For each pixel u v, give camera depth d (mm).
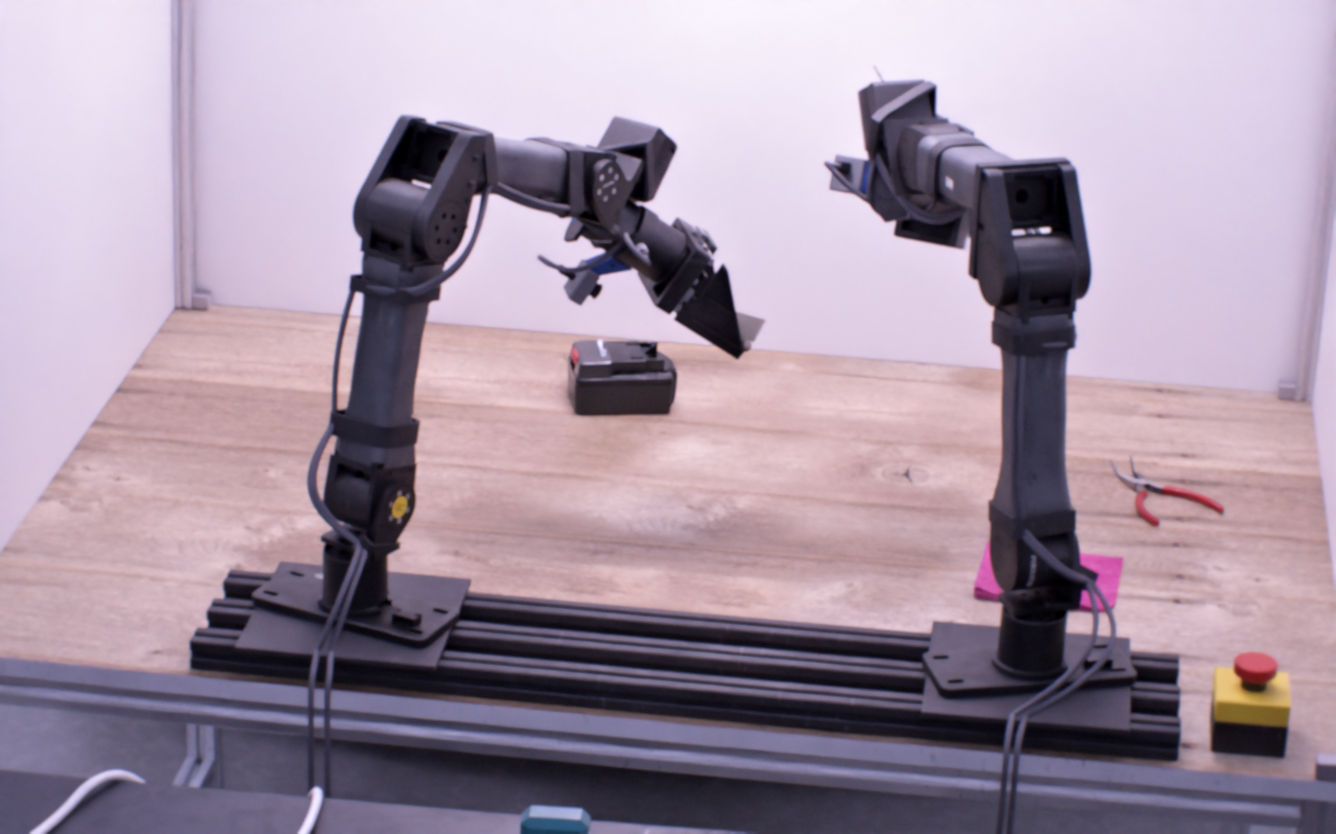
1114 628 3027
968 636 3195
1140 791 3070
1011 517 3051
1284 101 3747
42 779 2546
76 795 2509
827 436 3714
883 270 3884
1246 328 3853
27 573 3325
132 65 3710
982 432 3740
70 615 3245
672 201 3886
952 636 3194
